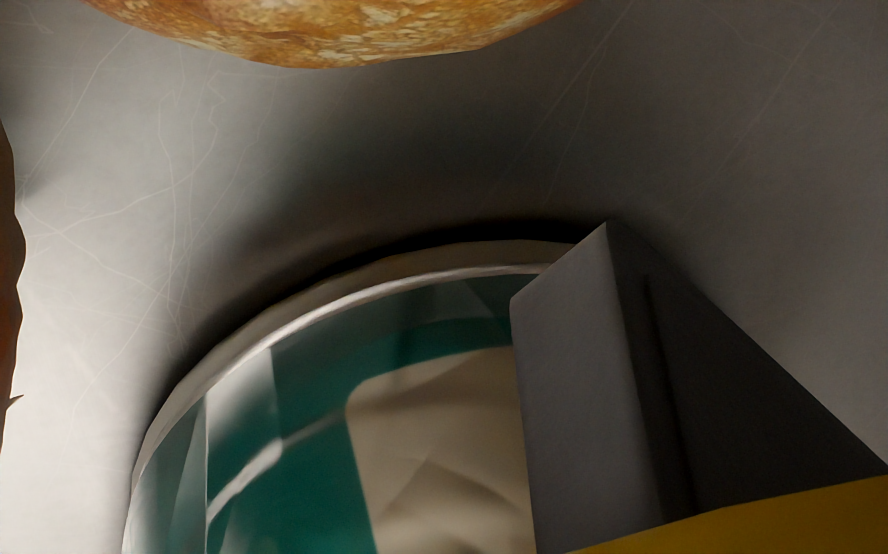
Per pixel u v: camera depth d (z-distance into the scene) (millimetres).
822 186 309
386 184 288
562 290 59
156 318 298
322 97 274
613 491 50
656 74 284
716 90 289
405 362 278
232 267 294
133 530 305
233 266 294
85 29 257
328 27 196
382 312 285
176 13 196
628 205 302
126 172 276
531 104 283
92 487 323
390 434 270
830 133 300
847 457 63
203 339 303
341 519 264
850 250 321
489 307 284
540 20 214
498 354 278
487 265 292
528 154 290
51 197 276
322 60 216
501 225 299
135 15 200
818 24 284
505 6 196
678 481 51
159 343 302
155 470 299
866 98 297
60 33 256
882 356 343
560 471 53
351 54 215
